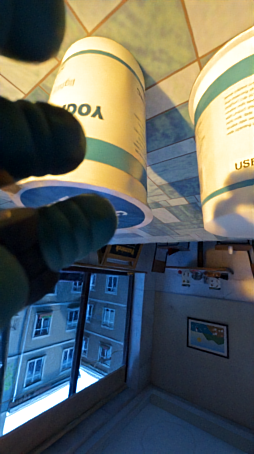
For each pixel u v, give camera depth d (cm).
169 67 11.1
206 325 262.6
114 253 174.5
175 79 11.7
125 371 270.6
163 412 266.0
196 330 268.4
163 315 301.8
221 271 212.2
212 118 10.2
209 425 237.4
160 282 317.3
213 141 10.0
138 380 263.5
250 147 8.5
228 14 8.7
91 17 9.2
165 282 312.3
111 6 8.8
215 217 9.5
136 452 202.0
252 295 242.0
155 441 217.7
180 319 285.6
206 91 10.8
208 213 10.2
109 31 9.7
